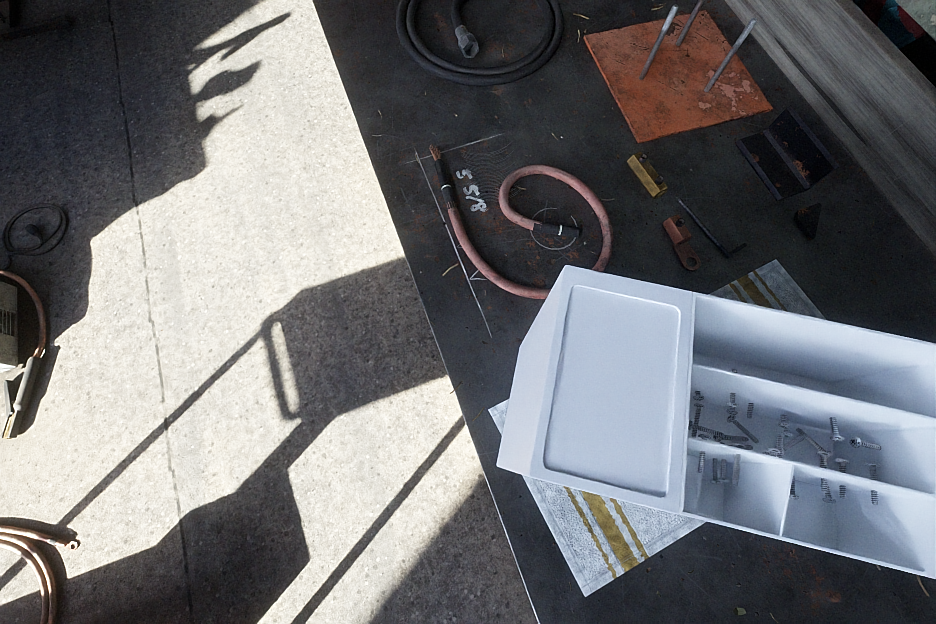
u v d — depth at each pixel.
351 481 1.237
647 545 0.417
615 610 0.402
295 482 1.236
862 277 0.517
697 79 0.615
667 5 0.673
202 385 1.329
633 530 0.421
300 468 1.248
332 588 1.148
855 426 0.312
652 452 0.238
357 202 1.551
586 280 0.271
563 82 0.620
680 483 0.231
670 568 0.414
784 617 0.401
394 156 0.576
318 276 1.453
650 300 0.267
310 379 1.336
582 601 0.405
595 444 0.240
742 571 0.413
